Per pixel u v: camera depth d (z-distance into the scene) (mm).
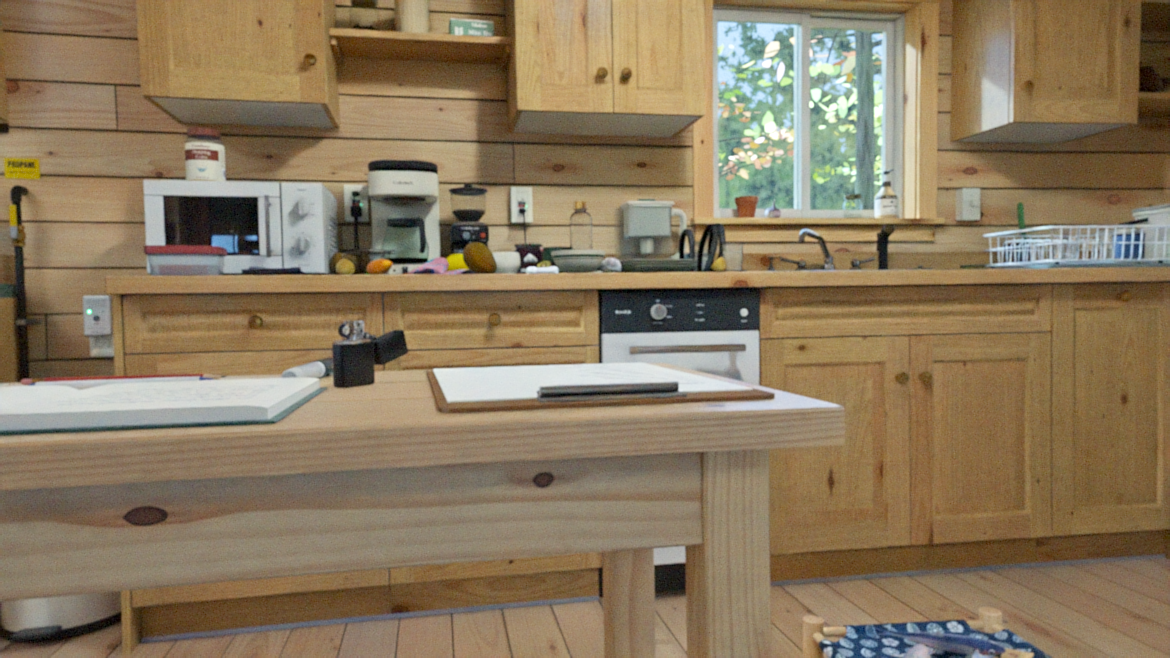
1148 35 3140
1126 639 2007
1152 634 2037
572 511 521
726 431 496
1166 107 2998
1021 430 2450
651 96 2462
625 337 2195
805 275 2256
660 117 2512
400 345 733
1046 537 2545
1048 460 2463
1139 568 2523
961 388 2403
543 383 641
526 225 2744
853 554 2427
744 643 539
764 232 2869
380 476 498
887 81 3077
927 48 2957
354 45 2479
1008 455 2439
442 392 600
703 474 533
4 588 462
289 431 449
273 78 2261
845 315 2330
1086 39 2729
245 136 2556
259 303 2030
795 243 2908
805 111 2986
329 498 493
